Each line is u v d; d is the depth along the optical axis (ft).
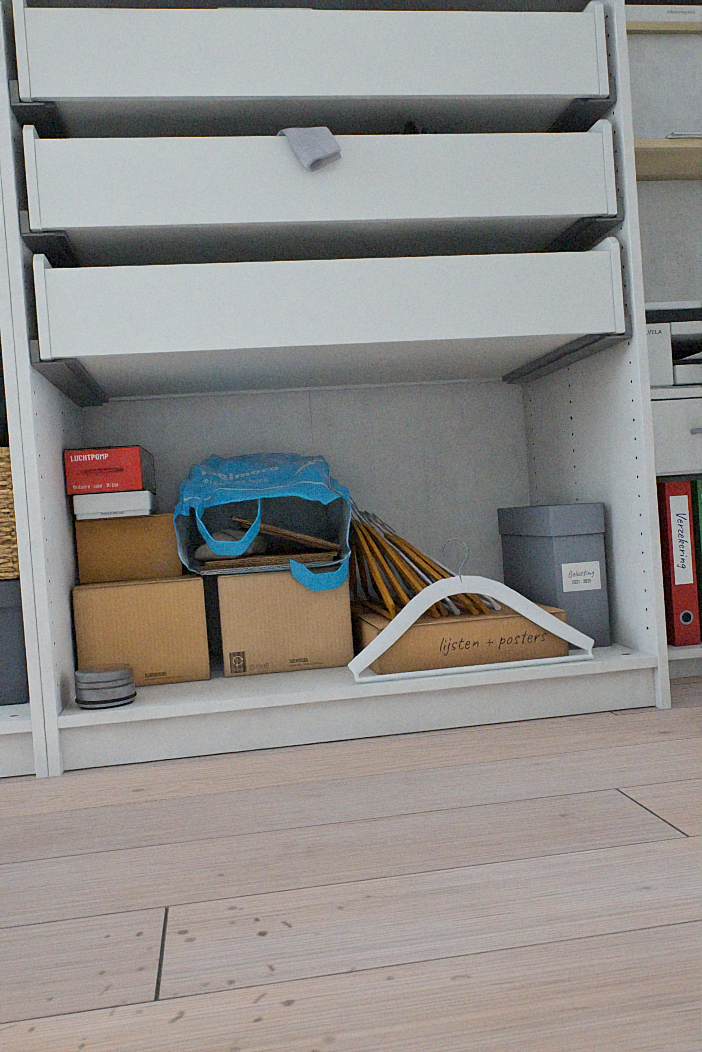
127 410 6.469
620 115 5.030
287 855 3.294
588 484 5.823
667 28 7.071
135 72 4.654
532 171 4.968
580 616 5.487
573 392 5.949
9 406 4.552
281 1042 2.126
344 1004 2.271
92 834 3.675
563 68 4.989
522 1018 2.153
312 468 5.705
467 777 4.072
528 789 3.843
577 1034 2.073
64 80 4.603
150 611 5.295
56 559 4.938
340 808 3.774
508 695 5.010
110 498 5.398
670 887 2.801
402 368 5.957
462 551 6.838
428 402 6.790
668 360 5.803
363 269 4.836
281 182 4.768
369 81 4.832
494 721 5.000
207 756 4.765
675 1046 2.002
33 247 4.792
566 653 5.208
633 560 5.278
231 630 5.383
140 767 4.644
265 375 5.833
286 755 4.670
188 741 4.757
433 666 5.086
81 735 4.677
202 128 5.139
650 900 2.722
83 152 4.620
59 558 5.036
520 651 5.165
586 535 5.487
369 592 6.736
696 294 7.195
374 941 2.590
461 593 5.370
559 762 4.199
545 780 3.948
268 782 4.218
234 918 2.806
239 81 4.732
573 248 5.576
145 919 2.845
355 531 5.706
